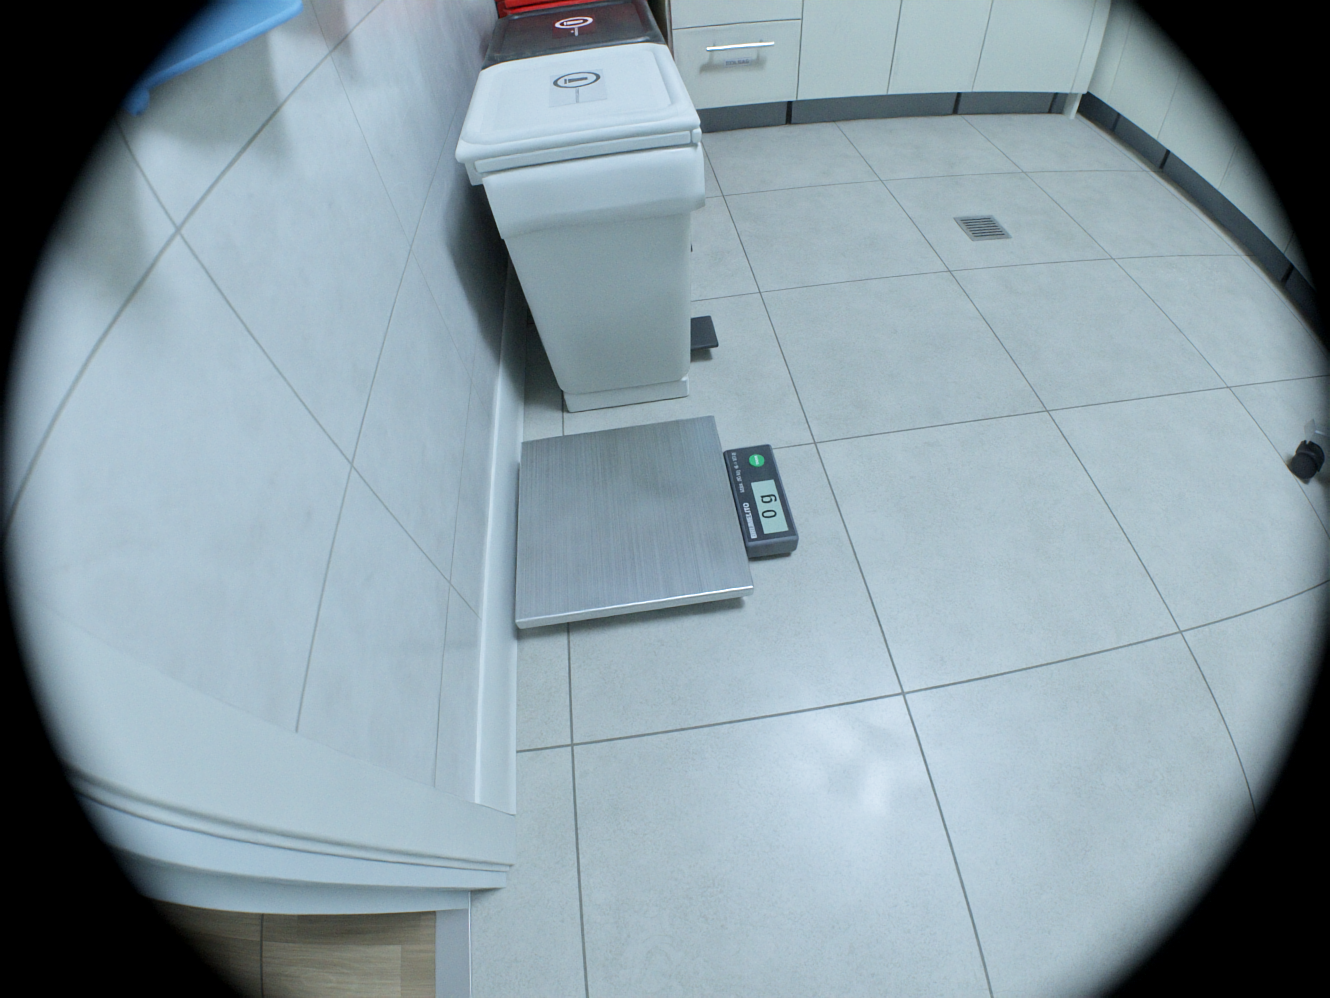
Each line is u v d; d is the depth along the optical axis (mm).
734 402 981
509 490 854
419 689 480
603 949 551
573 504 808
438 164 724
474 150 605
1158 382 950
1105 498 821
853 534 817
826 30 1362
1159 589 730
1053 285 1119
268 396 332
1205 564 744
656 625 757
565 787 649
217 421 285
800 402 971
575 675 725
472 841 500
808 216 1307
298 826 278
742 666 718
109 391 215
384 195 540
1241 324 1032
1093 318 1055
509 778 648
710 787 640
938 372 992
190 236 272
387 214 544
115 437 217
